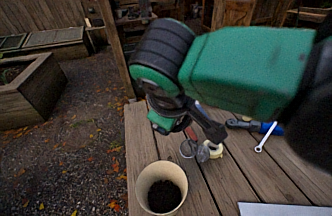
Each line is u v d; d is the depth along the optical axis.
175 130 0.291
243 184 0.353
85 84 2.462
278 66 0.056
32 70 1.784
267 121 0.069
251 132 0.467
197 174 0.379
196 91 0.087
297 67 0.054
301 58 0.054
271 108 0.062
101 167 1.313
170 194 0.313
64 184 1.222
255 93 0.061
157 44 0.083
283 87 0.055
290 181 0.350
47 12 3.293
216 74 0.066
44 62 2.021
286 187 0.341
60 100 2.152
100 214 1.040
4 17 3.178
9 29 3.324
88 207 1.082
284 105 0.058
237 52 0.065
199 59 0.076
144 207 0.243
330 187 0.335
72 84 2.486
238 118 0.517
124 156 1.374
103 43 3.963
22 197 1.169
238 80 0.061
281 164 0.382
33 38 3.208
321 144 0.055
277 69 0.056
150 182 0.319
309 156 0.061
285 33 0.061
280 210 0.302
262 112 0.066
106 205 1.079
